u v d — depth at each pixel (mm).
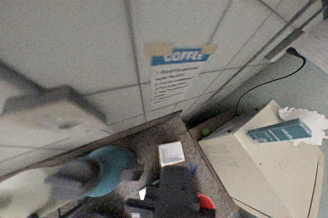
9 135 126
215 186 380
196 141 498
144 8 81
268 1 124
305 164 269
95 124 166
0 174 205
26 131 137
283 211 201
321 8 189
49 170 180
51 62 83
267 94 504
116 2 70
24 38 61
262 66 442
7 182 125
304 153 294
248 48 227
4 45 57
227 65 262
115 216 275
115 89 154
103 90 144
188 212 72
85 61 97
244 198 311
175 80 211
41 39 66
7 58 64
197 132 527
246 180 280
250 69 396
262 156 248
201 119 1169
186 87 268
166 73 176
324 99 324
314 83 337
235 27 147
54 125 119
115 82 142
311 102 361
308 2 154
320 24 270
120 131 346
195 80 257
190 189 103
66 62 89
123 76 139
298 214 187
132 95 190
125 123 301
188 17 104
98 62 105
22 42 62
